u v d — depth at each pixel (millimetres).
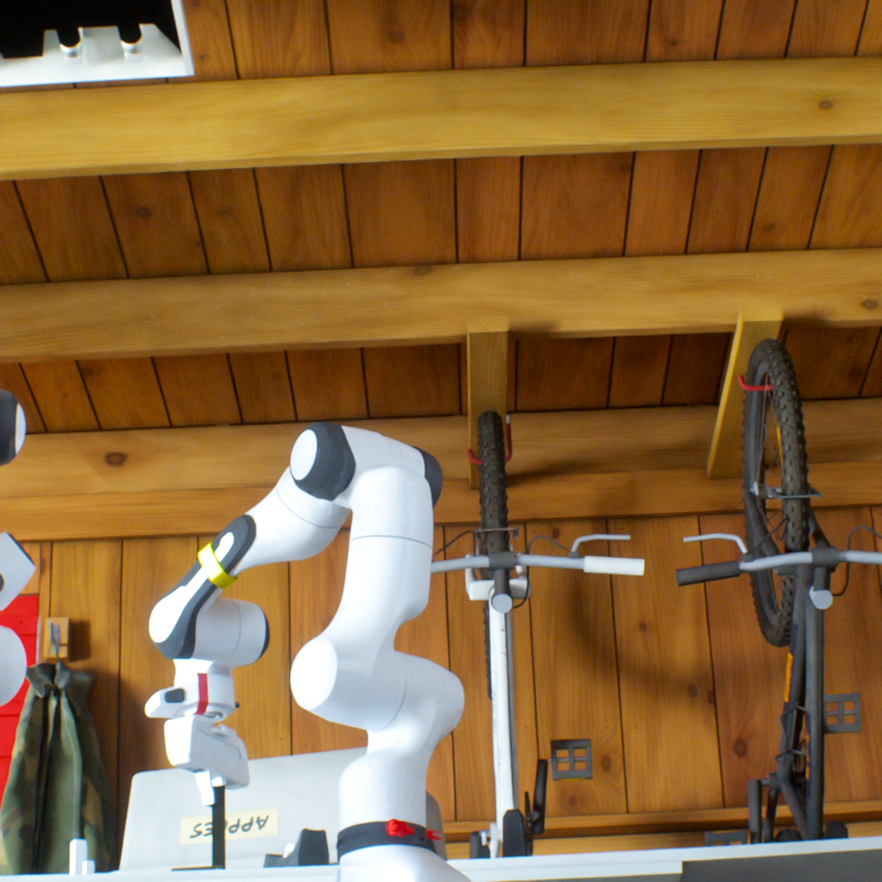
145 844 3610
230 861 3532
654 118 4232
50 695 5252
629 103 4248
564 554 5496
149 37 3799
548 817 5114
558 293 4934
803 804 4526
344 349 5330
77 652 5414
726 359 5447
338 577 5483
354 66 4274
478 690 5348
